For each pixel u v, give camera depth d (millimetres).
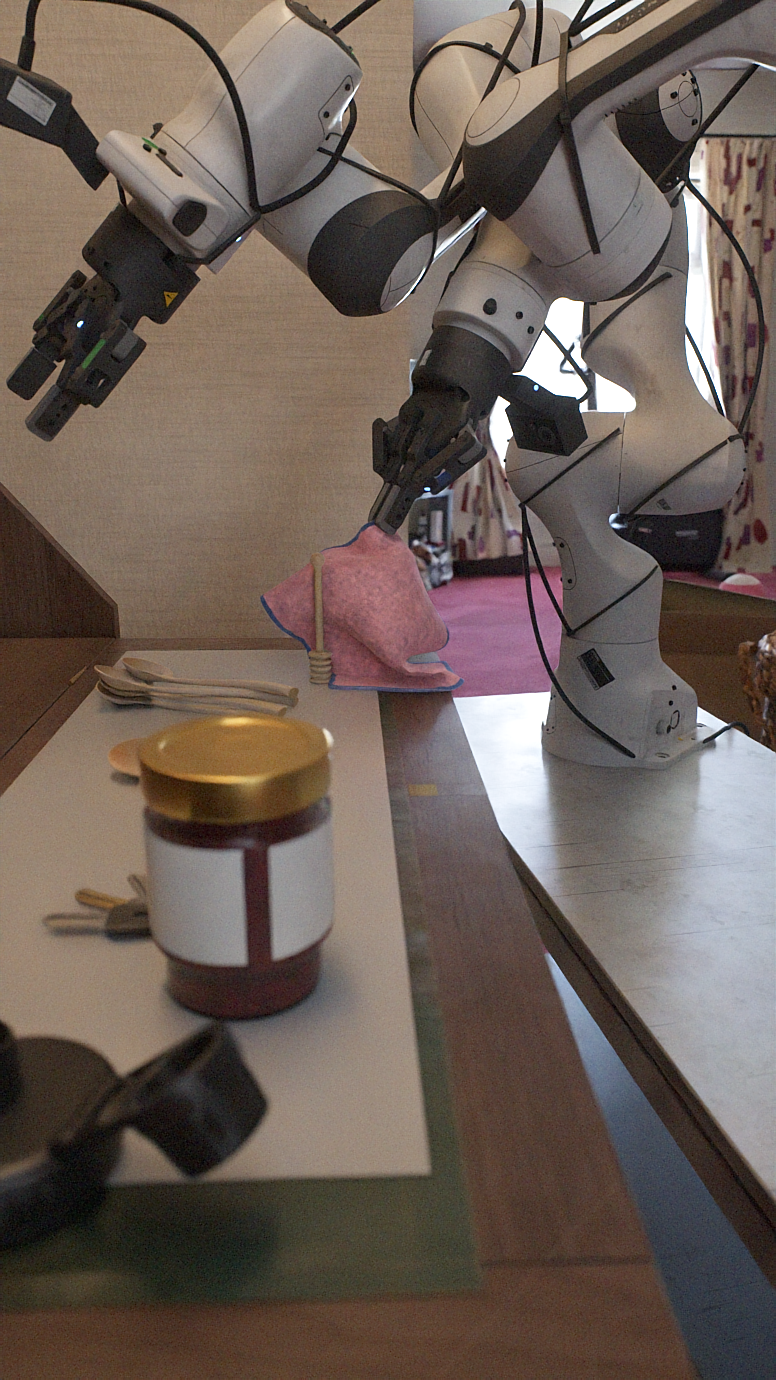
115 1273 267
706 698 2682
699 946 733
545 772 1073
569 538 1052
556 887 820
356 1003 385
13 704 761
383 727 711
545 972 410
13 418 1246
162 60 1136
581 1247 277
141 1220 284
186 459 1270
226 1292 262
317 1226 283
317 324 1228
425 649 835
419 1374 241
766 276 5243
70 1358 244
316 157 720
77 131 629
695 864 862
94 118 1150
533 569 5710
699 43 600
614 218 706
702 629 2583
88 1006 383
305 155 682
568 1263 273
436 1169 304
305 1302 260
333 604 797
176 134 653
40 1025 371
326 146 725
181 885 352
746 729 1243
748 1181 524
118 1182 297
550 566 5789
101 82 1140
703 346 5591
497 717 1257
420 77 855
